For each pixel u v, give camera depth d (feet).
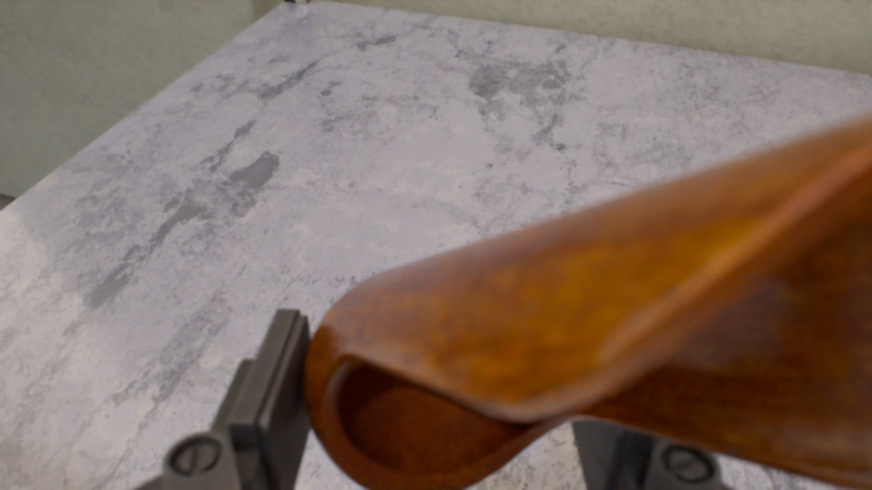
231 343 1.388
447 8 2.748
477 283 0.222
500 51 2.334
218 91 2.232
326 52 2.408
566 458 1.147
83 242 1.667
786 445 0.260
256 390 0.383
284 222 1.681
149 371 1.342
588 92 2.085
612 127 1.926
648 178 1.734
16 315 1.484
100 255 1.625
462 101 2.085
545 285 0.173
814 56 2.277
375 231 1.634
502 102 2.067
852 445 0.234
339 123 2.027
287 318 0.454
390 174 1.811
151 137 2.034
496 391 0.171
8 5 3.955
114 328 1.437
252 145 1.963
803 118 1.912
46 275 1.581
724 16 2.309
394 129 1.983
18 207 1.799
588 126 1.937
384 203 1.716
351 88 2.191
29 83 4.500
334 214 1.694
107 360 1.370
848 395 0.238
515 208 1.671
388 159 1.866
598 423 0.410
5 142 5.302
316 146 1.938
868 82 2.050
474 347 0.193
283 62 2.368
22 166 5.491
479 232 1.610
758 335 0.270
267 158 1.906
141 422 1.250
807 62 2.302
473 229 1.619
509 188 1.734
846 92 2.010
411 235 1.615
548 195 1.703
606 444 0.389
